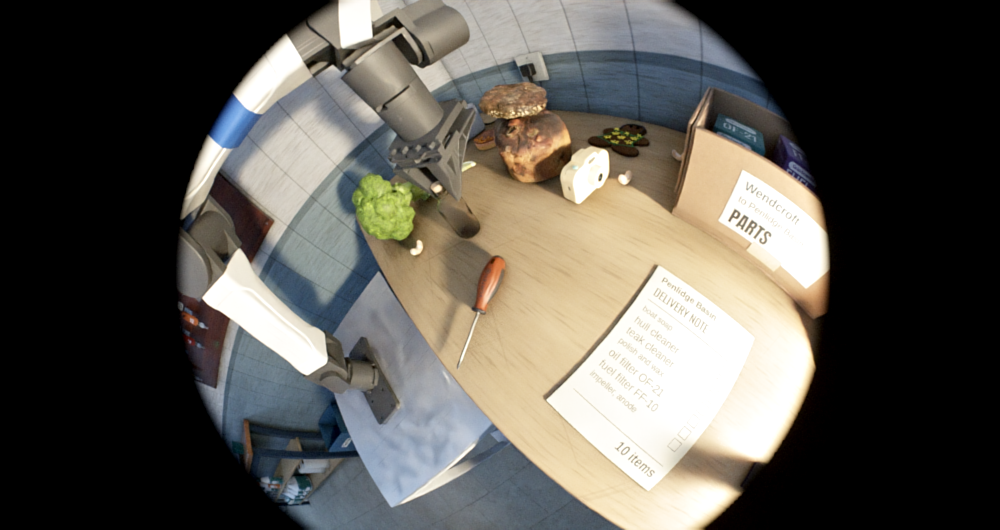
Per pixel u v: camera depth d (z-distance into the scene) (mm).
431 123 175
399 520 679
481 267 290
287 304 569
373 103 130
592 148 252
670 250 203
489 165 420
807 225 53
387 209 309
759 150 110
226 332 356
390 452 263
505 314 244
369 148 560
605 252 234
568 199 294
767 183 80
